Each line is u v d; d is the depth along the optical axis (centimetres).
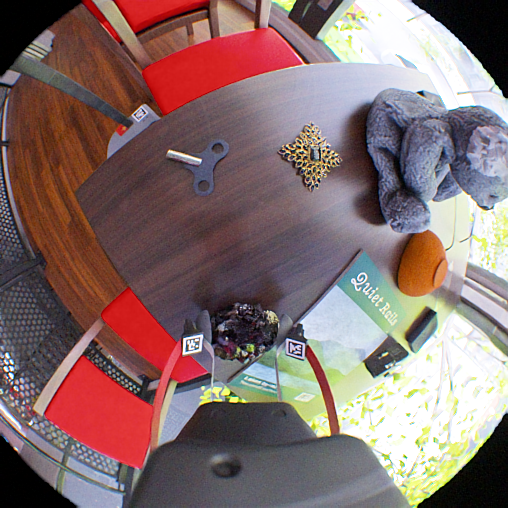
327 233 19.2
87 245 85.3
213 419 5.2
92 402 28.7
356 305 22.4
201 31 49.9
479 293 36.9
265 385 25.9
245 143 15.6
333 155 16.0
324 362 25.7
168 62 27.5
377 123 12.9
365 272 20.7
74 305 96.2
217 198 17.0
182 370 57.8
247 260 19.2
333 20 27.2
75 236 82.4
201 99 13.6
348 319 23.0
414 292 20.5
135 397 42.4
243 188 16.9
